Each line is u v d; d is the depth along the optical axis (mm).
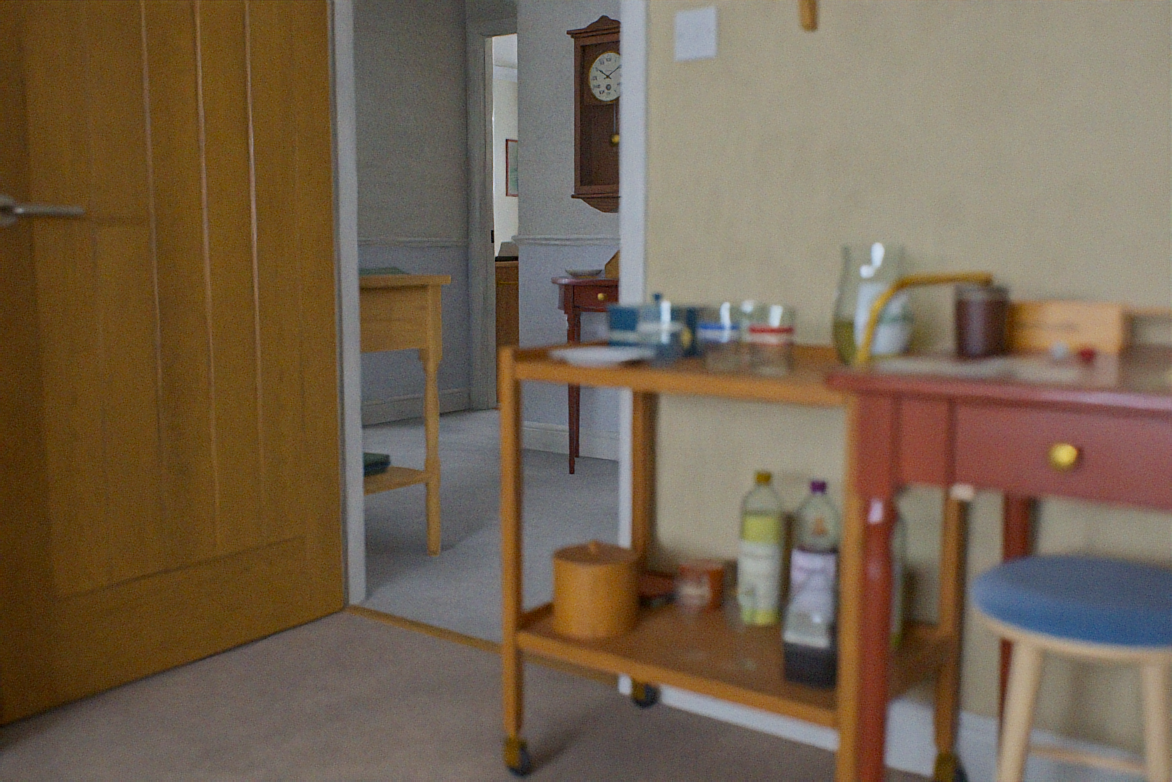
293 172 2601
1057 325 1576
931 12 1830
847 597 1536
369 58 5693
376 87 5743
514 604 1900
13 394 2110
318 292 2684
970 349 1502
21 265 2105
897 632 1807
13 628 2141
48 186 2137
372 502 4055
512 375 1853
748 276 2071
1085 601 1364
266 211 2547
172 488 2400
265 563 2614
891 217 1902
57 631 2213
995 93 1784
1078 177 1724
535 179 4977
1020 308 1600
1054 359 1443
